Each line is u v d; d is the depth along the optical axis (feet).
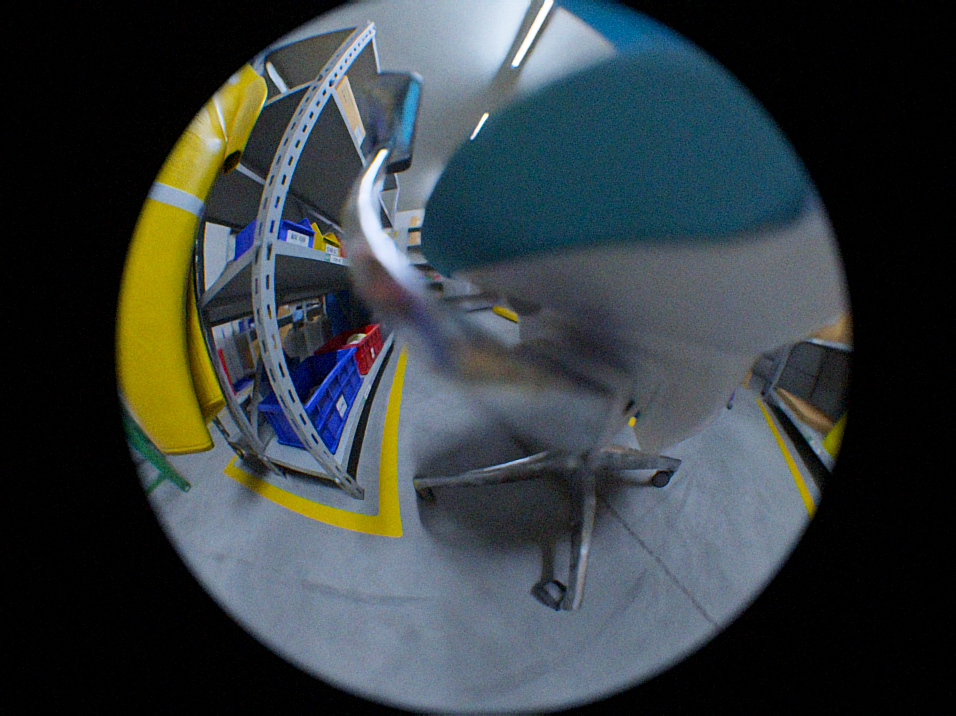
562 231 0.193
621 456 0.778
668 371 0.304
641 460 0.688
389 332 0.225
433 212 0.340
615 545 0.313
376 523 0.644
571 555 0.304
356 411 1.496
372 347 2.804
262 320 0.300
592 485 0.643
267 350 0.351
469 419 2.078
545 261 0.284
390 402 2.344
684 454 0.656
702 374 0.174
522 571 0.366
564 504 0.898
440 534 0.705
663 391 0.323
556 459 0.907
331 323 4.360
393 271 0.210
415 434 1.797
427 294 0.223
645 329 0.361
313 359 1.712
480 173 0.174
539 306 0.685
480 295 0.699
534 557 0.473
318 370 1.784
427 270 13.272
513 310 0.647
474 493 1.129
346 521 0.520
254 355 1.869
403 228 11.358
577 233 0.181
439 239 0.420
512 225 0.235
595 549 0.368
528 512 0.902
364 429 1.736
